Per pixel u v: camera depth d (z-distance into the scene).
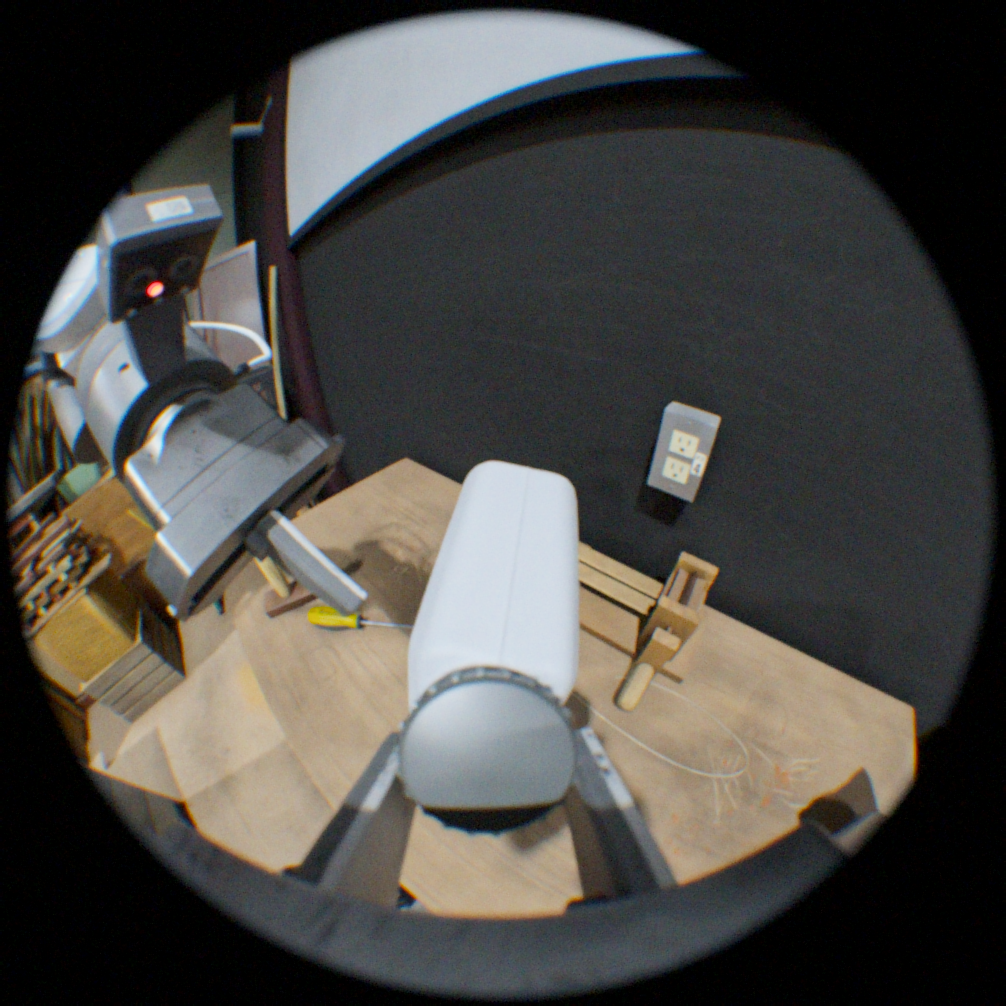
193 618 1.277
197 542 0.085
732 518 0.401
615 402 0.448
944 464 0.133
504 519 0.126
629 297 0.350
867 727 0.210
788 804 0.184
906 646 0.212
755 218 0.190
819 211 0.131
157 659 0.830
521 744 0.054
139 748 0.577
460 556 0.111
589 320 0.405
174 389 0.091
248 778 0.708
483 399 0.624
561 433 0.544
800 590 0.355
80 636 0.473
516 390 0.559
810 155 0.092
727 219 0.212
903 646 0.217
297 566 0.123
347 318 0.806
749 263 0.228
